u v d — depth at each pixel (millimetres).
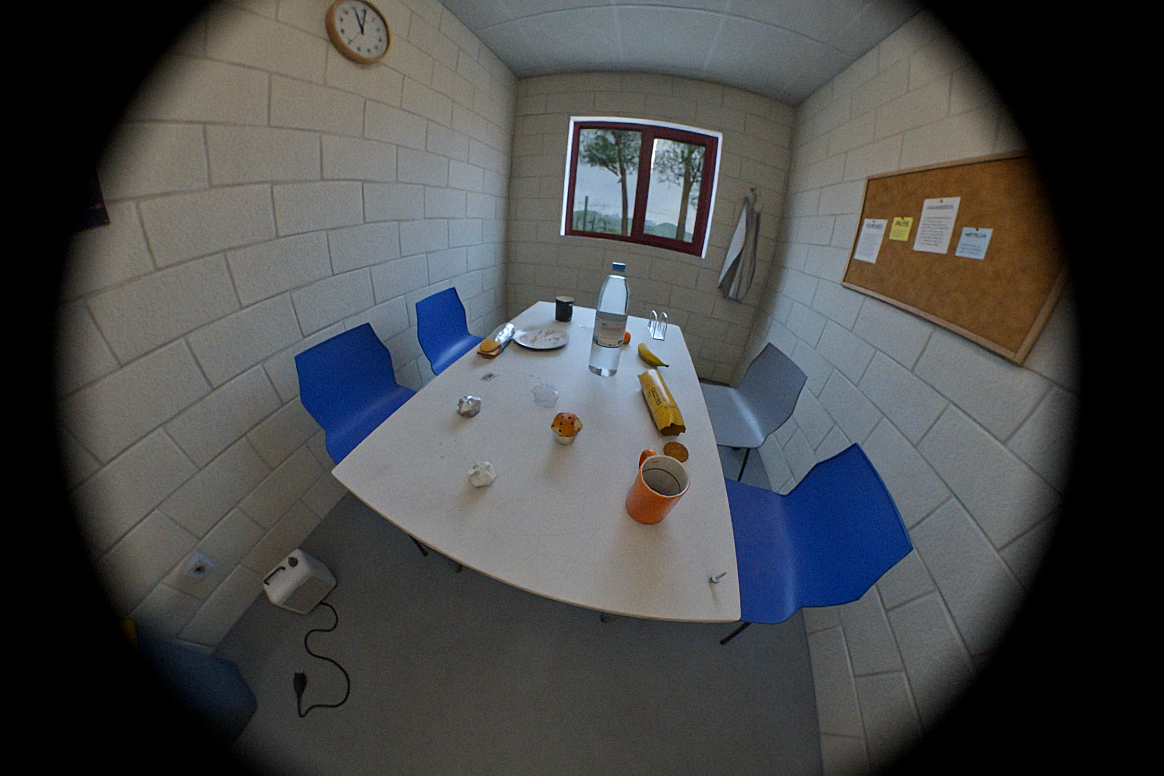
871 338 595
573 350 850
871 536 236
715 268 1713
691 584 253
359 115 493
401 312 1162
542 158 1617
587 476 428
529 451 468
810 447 900
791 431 1093
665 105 1154
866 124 354
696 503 376
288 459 604
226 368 360
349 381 765
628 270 1939
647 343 957
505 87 1165
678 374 768
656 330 1084
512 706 345
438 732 224
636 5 442
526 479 412
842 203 679
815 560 348
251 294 408
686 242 1745
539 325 968
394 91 552
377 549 729
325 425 653
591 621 632
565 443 487
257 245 381
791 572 384
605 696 387
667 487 372
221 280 298
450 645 491
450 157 1080
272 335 516
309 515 671
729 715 256
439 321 1213
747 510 604
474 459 436
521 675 442
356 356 780
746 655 428
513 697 372
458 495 365
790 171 1086
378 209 812
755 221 1365
